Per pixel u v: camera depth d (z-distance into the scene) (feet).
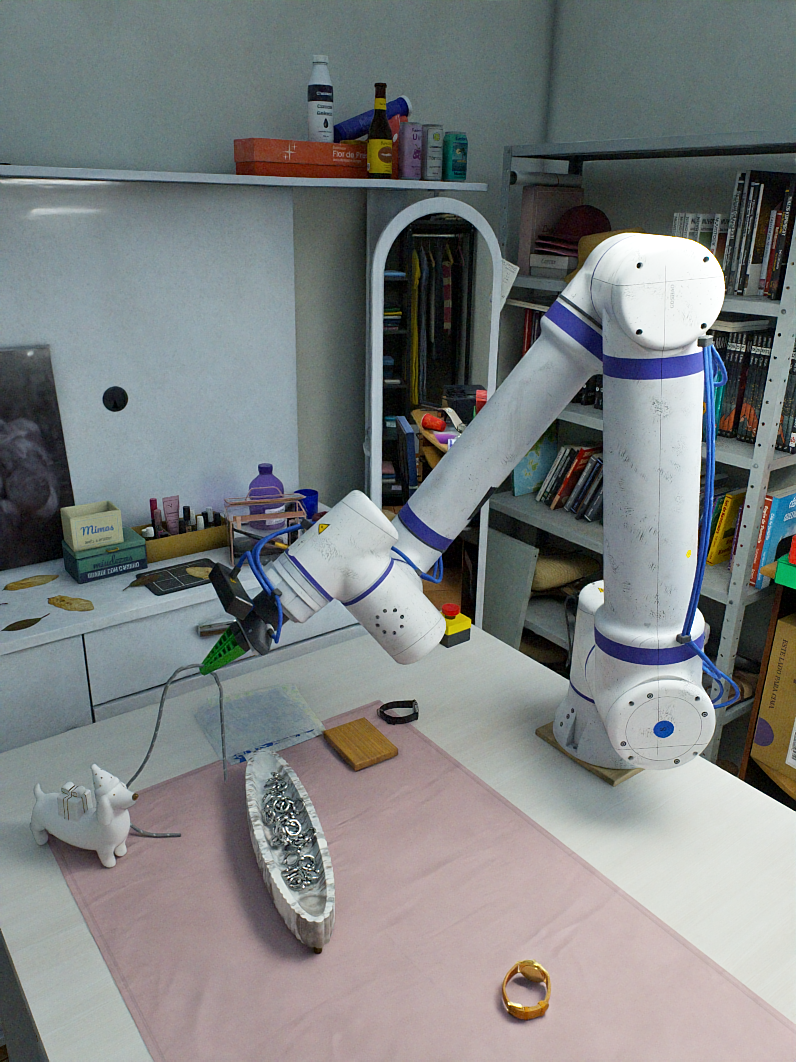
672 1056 3.179
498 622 8.789
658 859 4.152
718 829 4.363
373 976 3.484
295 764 4.795
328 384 8.049
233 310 7.062
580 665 4.753
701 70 7.242
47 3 5.767
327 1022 3.283
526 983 3.466
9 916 3.743
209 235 6.749
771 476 7.460
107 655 5.759
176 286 6.712
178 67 6.394
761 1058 3.178
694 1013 3.352
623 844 4.246
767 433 6.216
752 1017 3.340
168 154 6.539
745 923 3.788
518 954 3.601
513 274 7.360
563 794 4.601
